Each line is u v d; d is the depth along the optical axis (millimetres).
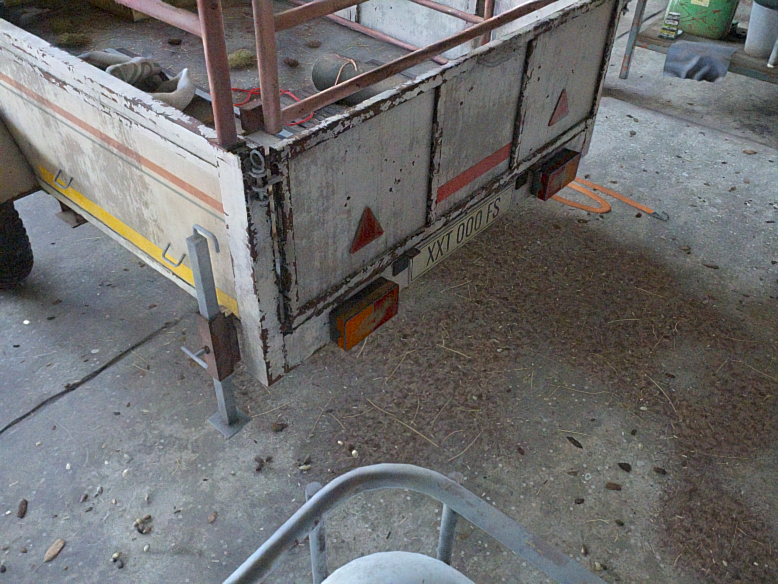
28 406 2152
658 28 4040
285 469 2001
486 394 2232
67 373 2259
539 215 3011
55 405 2158
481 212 2148
